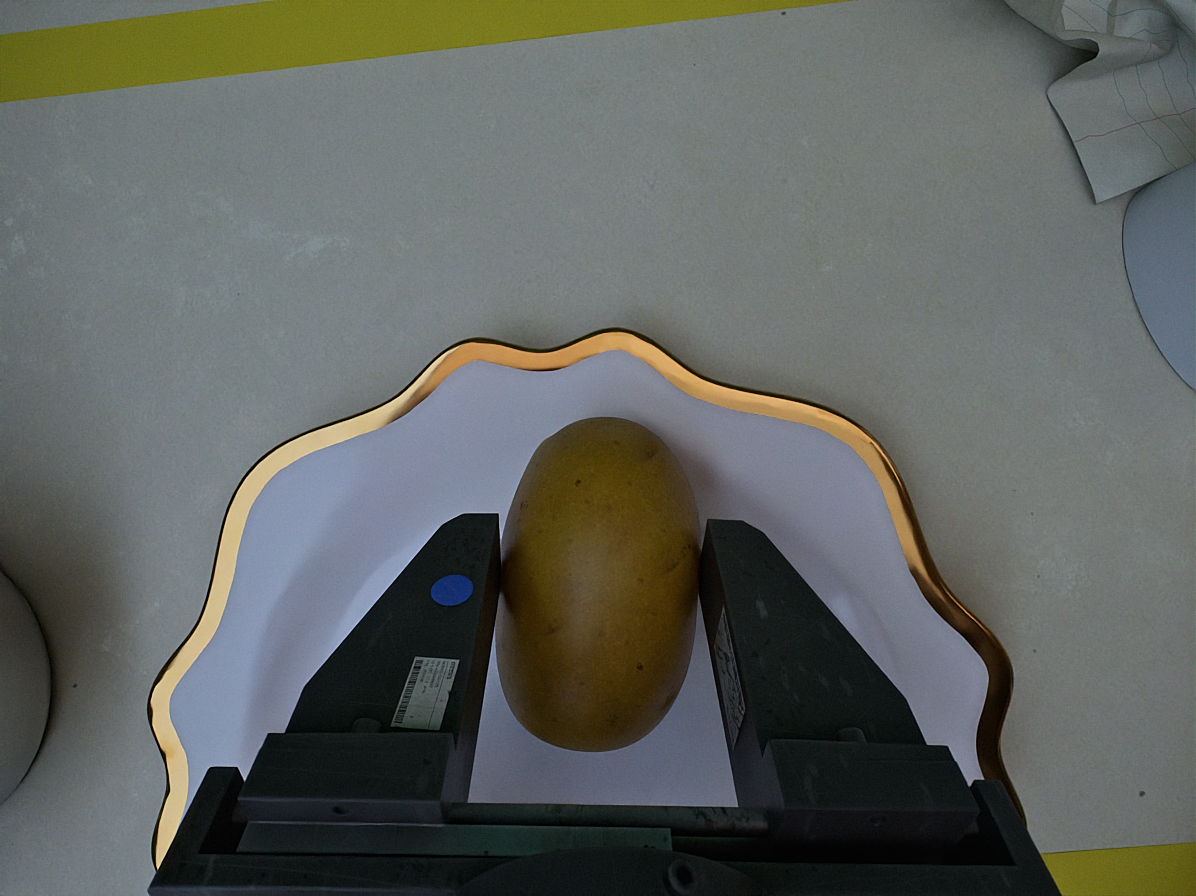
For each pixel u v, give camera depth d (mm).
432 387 232
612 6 257
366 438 234
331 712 132
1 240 268
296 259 260
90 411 263
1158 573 236
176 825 231
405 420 233
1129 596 236
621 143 254
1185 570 235
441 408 233
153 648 257
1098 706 235
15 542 263
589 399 231
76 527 261
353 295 258
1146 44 223
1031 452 240
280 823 115
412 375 256
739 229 250
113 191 266
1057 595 237
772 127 251
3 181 270
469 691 141
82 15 271
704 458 229
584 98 256
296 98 263
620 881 94
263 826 114
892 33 250
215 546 257
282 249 261
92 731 257
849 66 250
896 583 221
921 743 131
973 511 240
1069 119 240
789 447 225
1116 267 241
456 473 239
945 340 244
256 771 115
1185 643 234
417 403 233
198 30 267
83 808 256
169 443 260
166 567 258
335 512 235
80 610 260
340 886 106
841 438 222
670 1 255
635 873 95
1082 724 235
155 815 254
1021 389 241
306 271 260
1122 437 238
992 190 245
